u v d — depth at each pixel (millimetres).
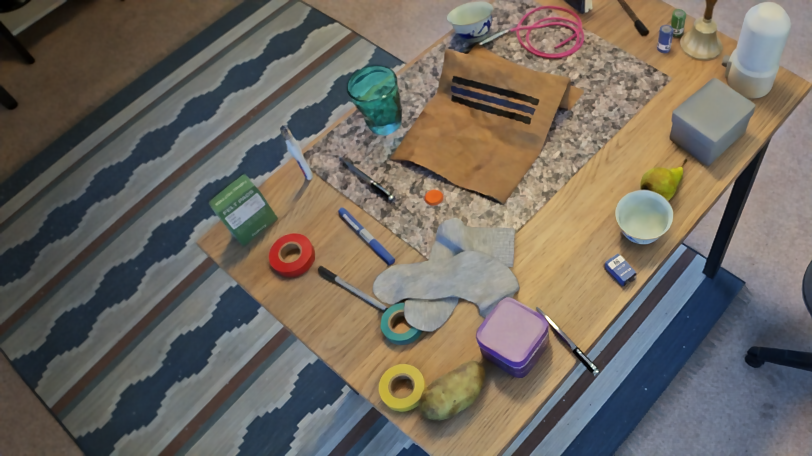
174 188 1947
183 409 1652
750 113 1101
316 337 963
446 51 1134
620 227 1005
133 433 1616
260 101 2106
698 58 1231
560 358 966
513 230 1047
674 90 1197
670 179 1045
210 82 2140
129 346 1718
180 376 1690
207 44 2218
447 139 1102
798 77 1228
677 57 1234
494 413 926
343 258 1021
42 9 2106
